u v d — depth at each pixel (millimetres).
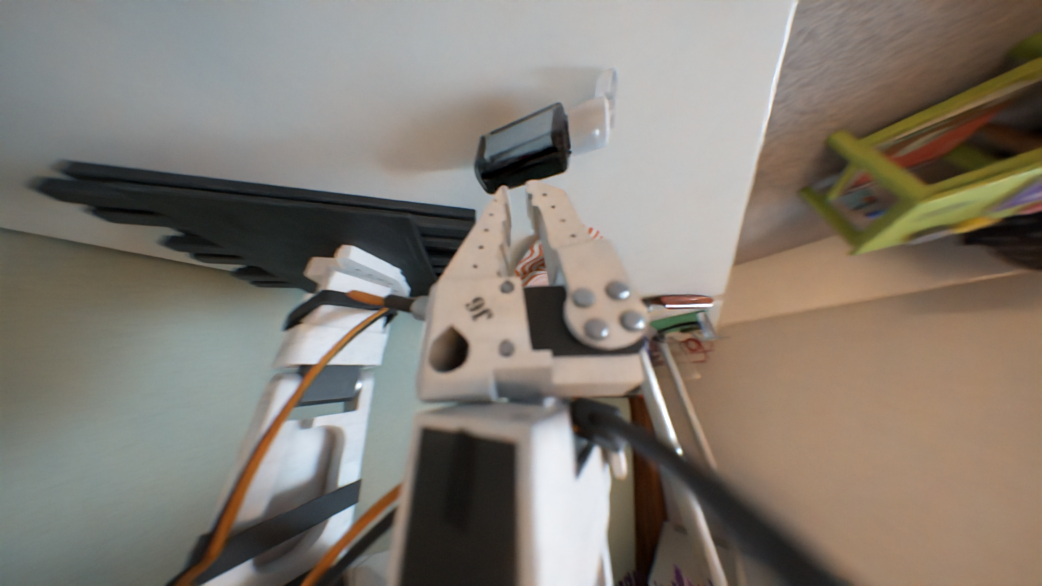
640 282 383
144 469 193
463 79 107
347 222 149
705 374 1338
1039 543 537
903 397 833
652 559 732
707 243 277
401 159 142
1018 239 687
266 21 86
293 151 131
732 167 171
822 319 1204
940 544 599
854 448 806
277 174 144
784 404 1016
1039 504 569
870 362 961
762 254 1387
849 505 723
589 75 110
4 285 177
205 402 227
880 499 700
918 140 588
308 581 56
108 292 209
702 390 1275
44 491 163
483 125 127
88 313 198
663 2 90
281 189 149
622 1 89
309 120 117
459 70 104
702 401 1229
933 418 760
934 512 637
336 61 98
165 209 127
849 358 1012
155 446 200
